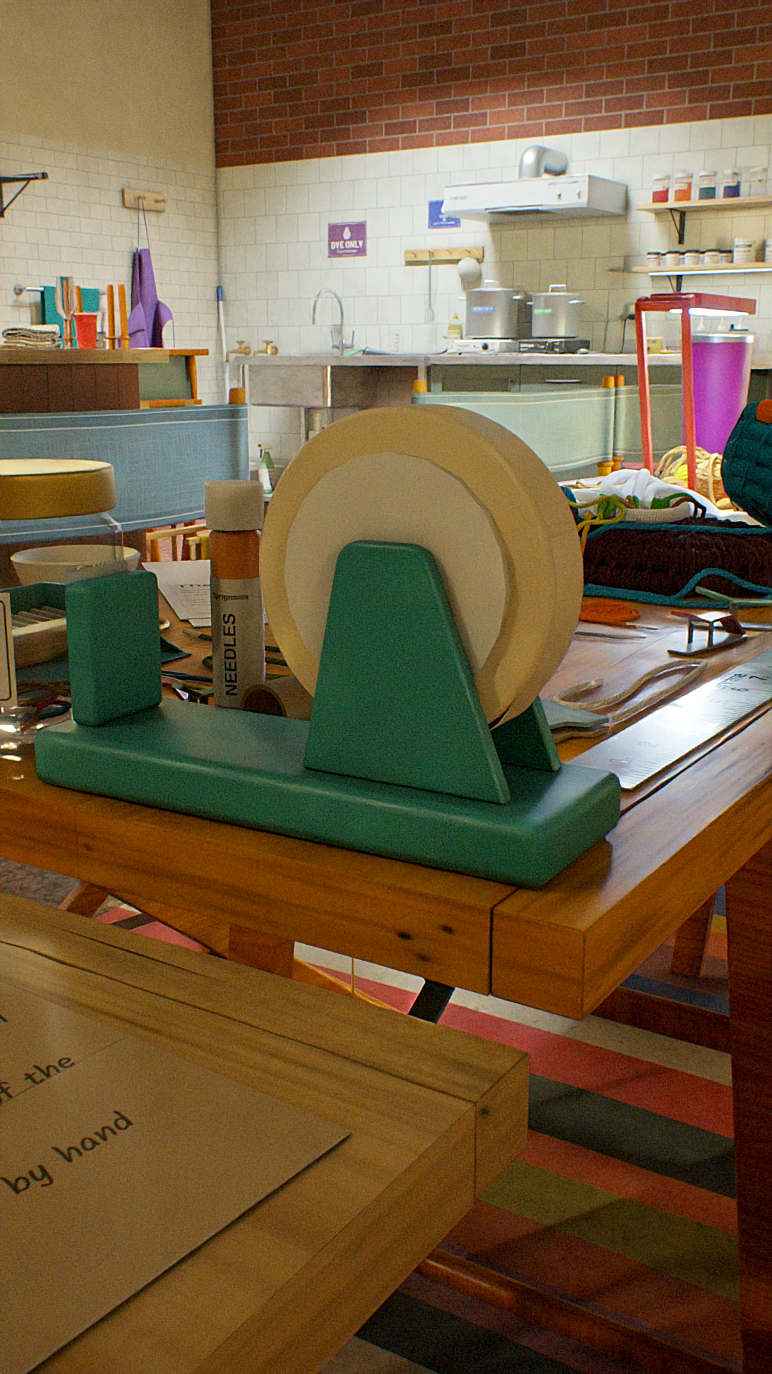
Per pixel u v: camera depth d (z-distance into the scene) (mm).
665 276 6441
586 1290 1328
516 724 410
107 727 458
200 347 7822
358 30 7057
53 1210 263
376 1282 274
